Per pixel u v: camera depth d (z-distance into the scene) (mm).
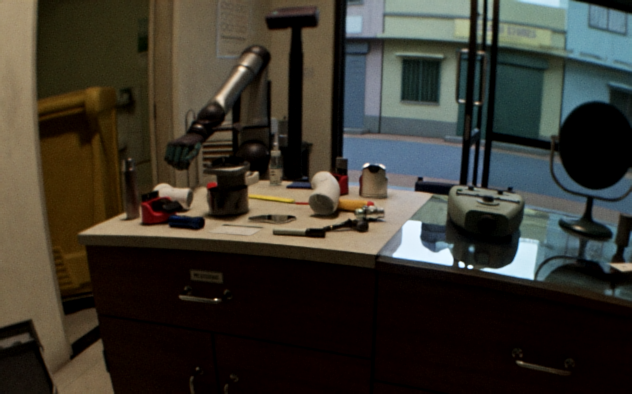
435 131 12408
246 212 1027
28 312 1941
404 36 10608
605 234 1015
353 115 12791
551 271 3541
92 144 2210
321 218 981
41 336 2052
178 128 2650
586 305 731
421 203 1132
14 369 821
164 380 1101
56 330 2143
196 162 2923
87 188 2348
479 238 1844
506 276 770
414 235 1086
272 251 846
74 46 3633
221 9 2576
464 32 10098
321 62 3307
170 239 891
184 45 2408
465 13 10389
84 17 3438
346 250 809
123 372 1133
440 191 1782
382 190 1148
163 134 2632
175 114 2605
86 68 3747
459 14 10450
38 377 800
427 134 12516
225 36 2733
